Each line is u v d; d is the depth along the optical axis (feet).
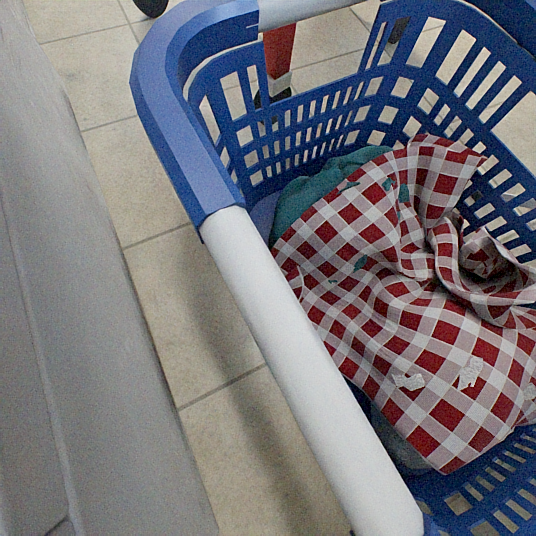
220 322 1.227
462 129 1.120
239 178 1.179
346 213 1.049
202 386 1.139
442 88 1.125
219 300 1.258
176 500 0.711
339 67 1.803
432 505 0.922
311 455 1.084
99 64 1.676
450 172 1.052
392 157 1.106
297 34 1.880
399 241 1.049
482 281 1.175
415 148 1.126
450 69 1.866
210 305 1.248
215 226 0.523
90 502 0.427
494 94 0.994
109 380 0.637
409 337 1.000
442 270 1.045
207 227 0.531
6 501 0.205
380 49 1.061
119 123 1.543
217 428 1.093
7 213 0.535
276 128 1.604
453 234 1.126
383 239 1.025
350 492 0.404
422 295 1.085
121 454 0.560
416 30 1.039
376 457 0.418
